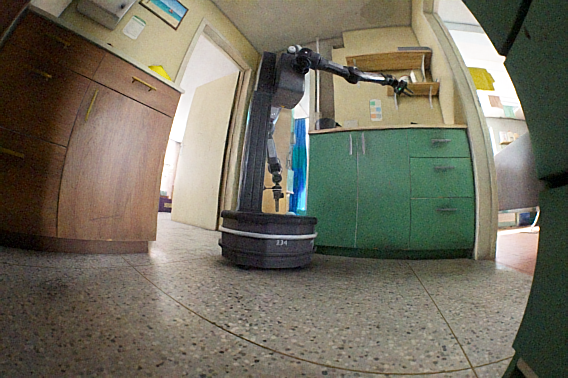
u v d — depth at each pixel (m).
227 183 2.066
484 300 0.311
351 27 1.826
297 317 0.419
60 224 0.364
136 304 0.322
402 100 1.525
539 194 0.095
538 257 0.081
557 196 0.063
